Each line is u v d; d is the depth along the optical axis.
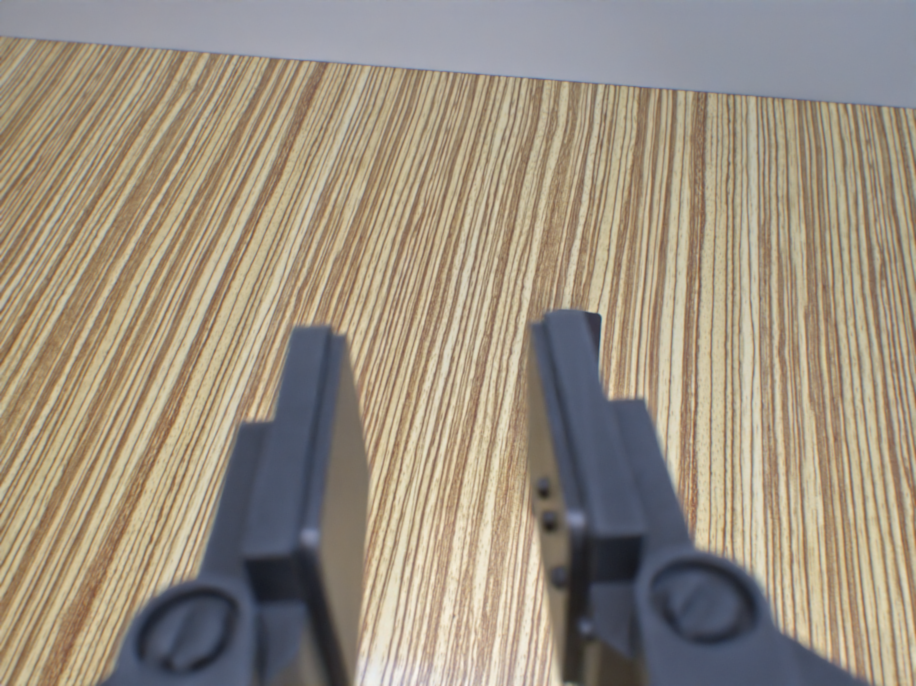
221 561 0.084
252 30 0.801
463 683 0.477
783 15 0.681
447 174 0.717
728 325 0.610
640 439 0.096
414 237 0.677
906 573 0.499
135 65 0.831
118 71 0.827
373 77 0.799
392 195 0.706
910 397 0.567
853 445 0.549
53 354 0.629
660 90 0.765
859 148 0.707
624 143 0.727
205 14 0.796
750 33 0.701
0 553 0.539
